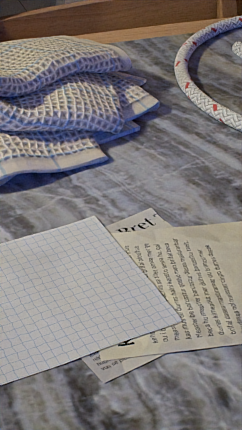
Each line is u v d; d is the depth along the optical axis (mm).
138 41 667
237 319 377
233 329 372
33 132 497
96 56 543
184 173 490
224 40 670
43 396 338
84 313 381
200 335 368
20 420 327
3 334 369
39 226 443
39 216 451
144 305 385
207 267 411
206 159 504
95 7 996
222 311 382
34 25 968
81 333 369
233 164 499
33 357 357
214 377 347
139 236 433
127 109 541
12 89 490
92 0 1000
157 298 389
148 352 359
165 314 380
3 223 446
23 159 475
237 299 390
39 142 493
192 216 451
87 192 472
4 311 383
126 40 672
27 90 500
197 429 323
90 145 503
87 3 991
